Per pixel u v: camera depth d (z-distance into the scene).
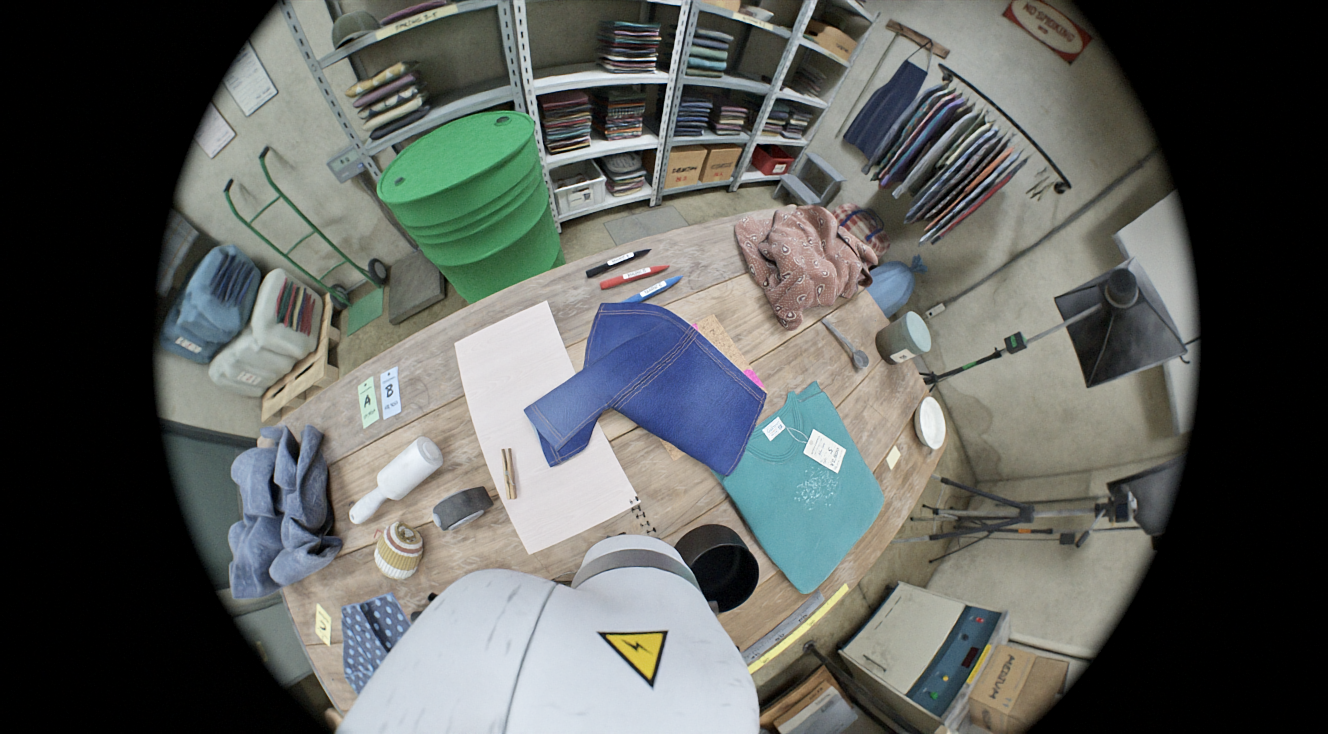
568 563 0.264
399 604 0.159
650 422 0.335
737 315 0.461
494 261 0.791
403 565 0.168
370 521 0.200
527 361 0.362
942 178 0.820
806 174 1.986
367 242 0.971
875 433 0.417
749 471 0.347
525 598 0.054
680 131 1.344
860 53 0.998
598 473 0.321
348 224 0.794
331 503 0.180
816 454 0.372
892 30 0.711
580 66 0.898
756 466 0.352
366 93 0.326
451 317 0.363
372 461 0.239
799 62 1.357
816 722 0.365
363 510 0.183
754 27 1.016
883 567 1.019
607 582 0.085
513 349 0.365
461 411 0.312
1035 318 0.793
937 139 0.797
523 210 0.746
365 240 0.952
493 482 0.286
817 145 1.787
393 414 0.278
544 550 0.264
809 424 0.394
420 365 0.320
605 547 0.140
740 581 0.262
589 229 1.601
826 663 0.626
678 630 0.058
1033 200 0.591
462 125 0.623
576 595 0.066
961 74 0.575
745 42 1.090
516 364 0.357
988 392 1.219
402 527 0.201
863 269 0.474
